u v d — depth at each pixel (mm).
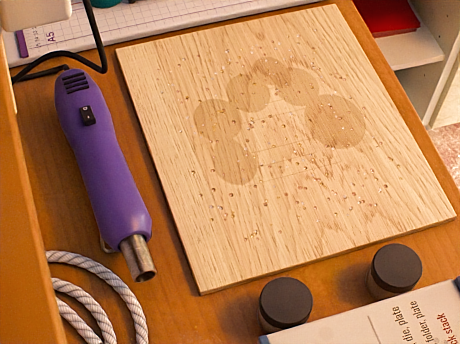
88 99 724
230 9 865
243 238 710
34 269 211
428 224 731
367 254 719
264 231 716
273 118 789
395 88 834
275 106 798
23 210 221
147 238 674
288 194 740
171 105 790
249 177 748
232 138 772
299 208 732
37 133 772
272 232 716
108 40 831
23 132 771
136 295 682
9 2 355
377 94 816
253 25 860
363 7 1637
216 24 870
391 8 1642
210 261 695
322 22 870
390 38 1621
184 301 682
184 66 820
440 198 748
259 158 761
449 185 768
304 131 782
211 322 672
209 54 832
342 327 592
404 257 676
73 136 712
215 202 730
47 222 716
